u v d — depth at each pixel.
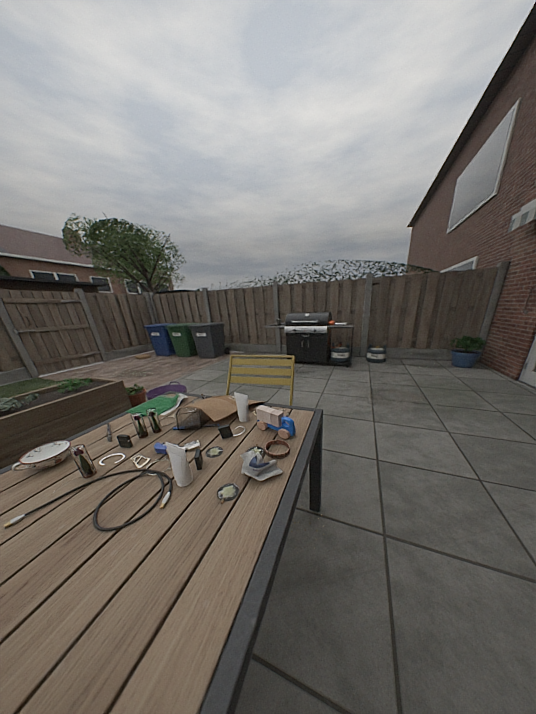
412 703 0.542
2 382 3.262
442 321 3.412
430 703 0.541
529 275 2.534
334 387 2.628
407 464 1.338
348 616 0.698
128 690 0.245
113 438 0.740
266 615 0.708
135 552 0.386
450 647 0.628
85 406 1.716
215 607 0.310
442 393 2.336
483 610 0.699
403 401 2.186
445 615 0.692
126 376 3.439
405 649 0.627
